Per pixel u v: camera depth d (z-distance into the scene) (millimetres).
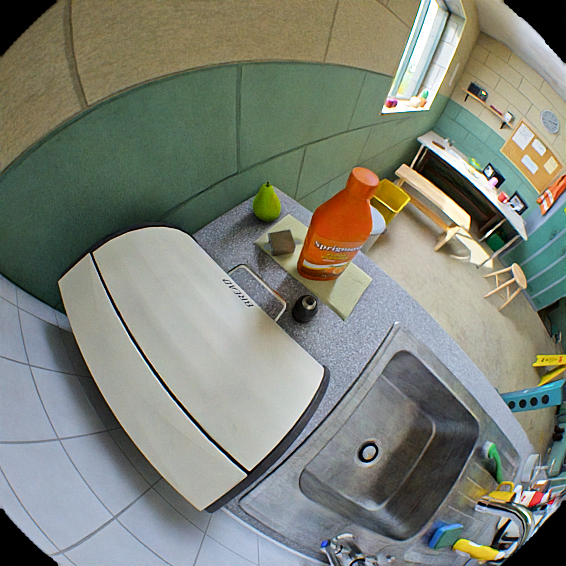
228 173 429
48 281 228
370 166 1145
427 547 153
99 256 230
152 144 251
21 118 64
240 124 345
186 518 153
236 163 423
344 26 244
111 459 152
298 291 434
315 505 244
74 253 253
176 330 210
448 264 1758
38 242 182
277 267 454
